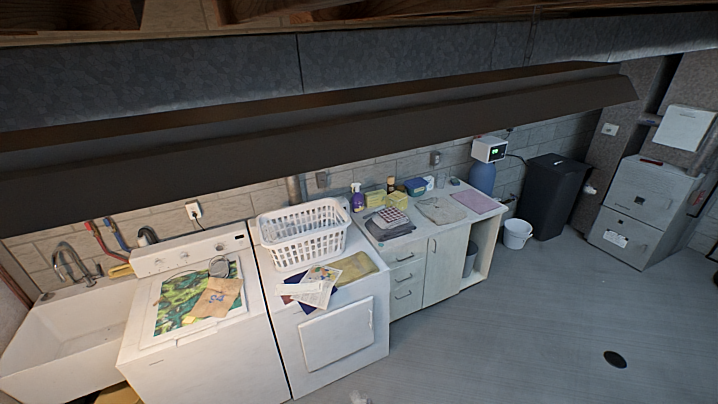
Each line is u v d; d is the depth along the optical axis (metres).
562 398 2.012
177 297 1.695
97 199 0.275
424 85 0.455
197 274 1.843
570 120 3.336
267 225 2.003
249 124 0.337
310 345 1.818
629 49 1.491
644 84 2.657
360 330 1.962
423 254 2.248
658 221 2.720
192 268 1.928
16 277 1.780
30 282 1.822
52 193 0.266
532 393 2.046
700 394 1.999
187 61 0.771
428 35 1.015
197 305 1.625
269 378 1.868
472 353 2.307
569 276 2.944
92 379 1.619
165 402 1.601
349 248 2.037
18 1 0.541
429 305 2.595
